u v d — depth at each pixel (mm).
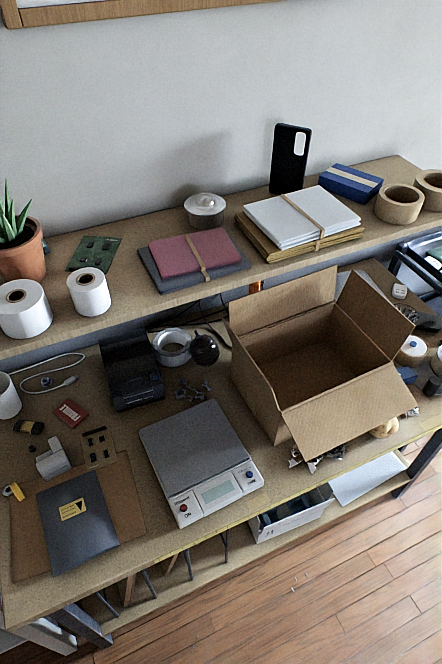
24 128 774
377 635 1414
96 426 1037
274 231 868
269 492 928
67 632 1334
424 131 1183
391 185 985
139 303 792
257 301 994
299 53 889
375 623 1436
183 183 984
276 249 861
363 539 1614
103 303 763
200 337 1111
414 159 1242
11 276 792
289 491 929
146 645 1399
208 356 1108
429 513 1678
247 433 1023
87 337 1188
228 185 1038
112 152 868
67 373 1144
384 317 976
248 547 1410
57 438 954
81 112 795
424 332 1242
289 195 961
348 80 978
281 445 1002
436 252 1428
